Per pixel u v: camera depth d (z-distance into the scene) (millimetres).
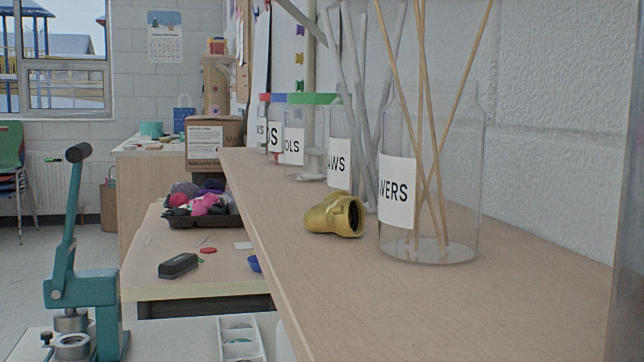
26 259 3968
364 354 229
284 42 1561
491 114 509
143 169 3356
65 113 5035
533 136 448
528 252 386
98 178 5032
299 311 274
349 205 419
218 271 1433
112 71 4922
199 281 1354
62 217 5009
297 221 471
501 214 492
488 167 513
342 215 404
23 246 4302
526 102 451
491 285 317
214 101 4235
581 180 388
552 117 418
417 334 250
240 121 2470
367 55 863
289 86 1492
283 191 618
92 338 1036
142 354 1031
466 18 547
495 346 238
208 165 2472
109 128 4987
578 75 388
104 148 5003
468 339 245
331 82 1093
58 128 4890
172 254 1577
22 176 4530
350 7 951
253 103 2171
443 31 599
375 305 284
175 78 5050
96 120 4935
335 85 1063
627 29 342
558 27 408
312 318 266
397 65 737
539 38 432
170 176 3399
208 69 4306
